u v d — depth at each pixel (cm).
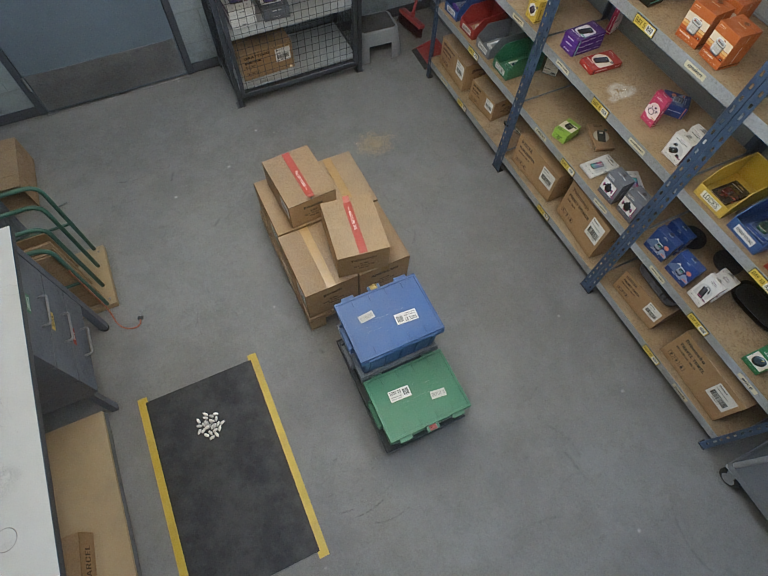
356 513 228.3
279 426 246.1
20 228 285.0
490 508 230.1
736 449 244.2
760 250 182.7
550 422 249.1
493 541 223.7
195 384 255.1
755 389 202.9
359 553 220.7
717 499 233.4
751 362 204.0
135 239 296.5
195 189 314.7
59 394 209.0
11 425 156.9
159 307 275.8
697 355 230.2
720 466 240.4
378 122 344.4
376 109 350.3
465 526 226.4
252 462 237.6
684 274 219.3
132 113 345.0
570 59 235.0
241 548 220.5
